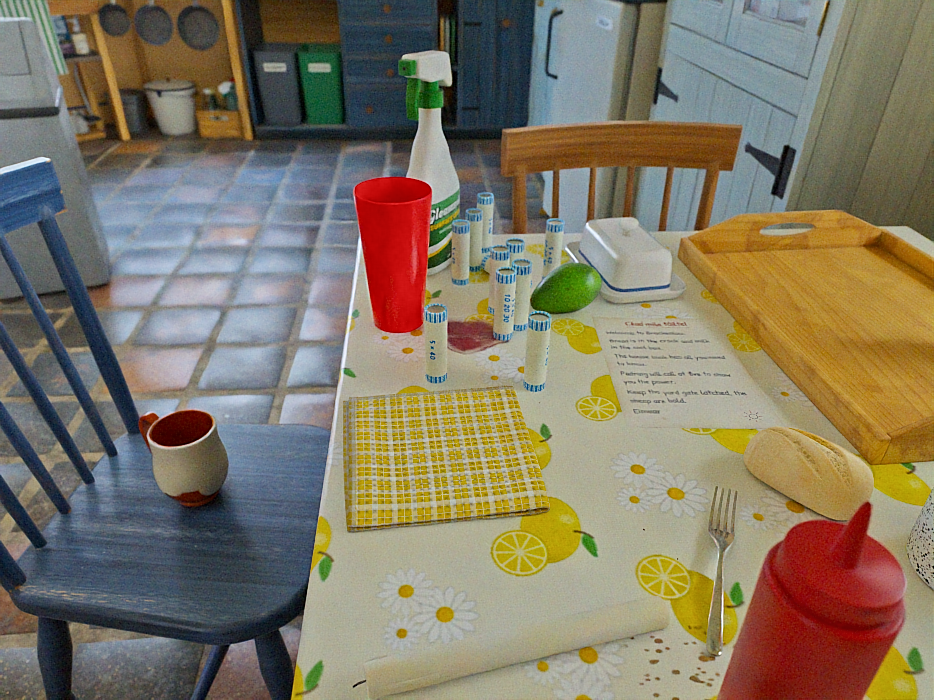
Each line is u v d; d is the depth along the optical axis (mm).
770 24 1435
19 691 1229
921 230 1438
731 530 541
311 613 475
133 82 4416
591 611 456
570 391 699
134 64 4374
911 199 1400
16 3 3406
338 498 567
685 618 476
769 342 756
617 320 822
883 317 821
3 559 842
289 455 1077
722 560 506
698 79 1789
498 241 1019
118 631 1330
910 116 1308
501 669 442
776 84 1415
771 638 306
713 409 676
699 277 912
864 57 1245
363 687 430
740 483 589
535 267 946
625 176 2306
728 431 649
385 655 429
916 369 728
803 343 769
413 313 781
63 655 918
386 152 3994
